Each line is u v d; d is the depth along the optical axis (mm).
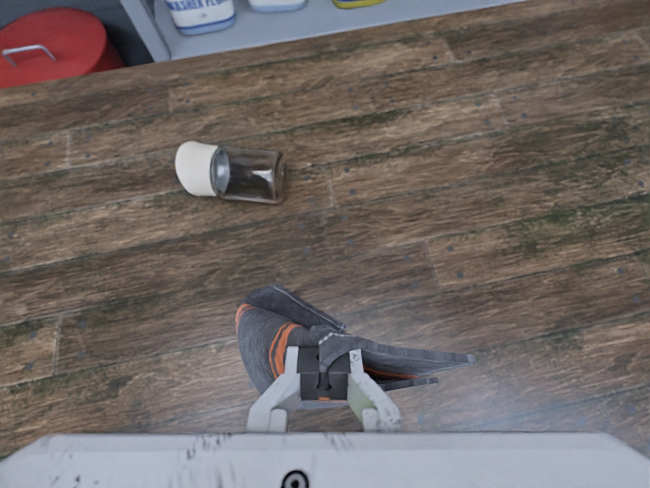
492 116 481
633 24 541
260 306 367
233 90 510
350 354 144
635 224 415
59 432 347
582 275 394
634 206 424
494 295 388
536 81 503
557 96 491
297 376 134
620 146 457
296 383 134
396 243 414
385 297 390
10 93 519
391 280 397
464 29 546
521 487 90
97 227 432
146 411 352
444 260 404
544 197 432
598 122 473
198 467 95
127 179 457
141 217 435
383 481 91
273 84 513
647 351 362
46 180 459
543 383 353
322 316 379
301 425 344
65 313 392
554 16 552
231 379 361
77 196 449
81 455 98
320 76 516
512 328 374
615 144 459
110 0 1018
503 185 440
